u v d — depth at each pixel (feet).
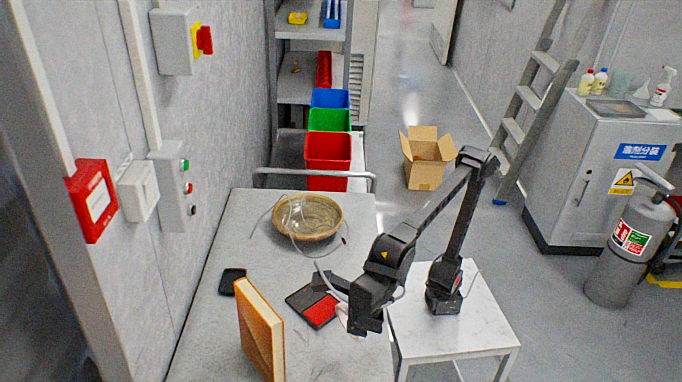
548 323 7.615
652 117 7.469
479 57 14.640
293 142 8.463
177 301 3.847
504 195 10.229
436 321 4.687
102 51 2.421
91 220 2.111
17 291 1.639
